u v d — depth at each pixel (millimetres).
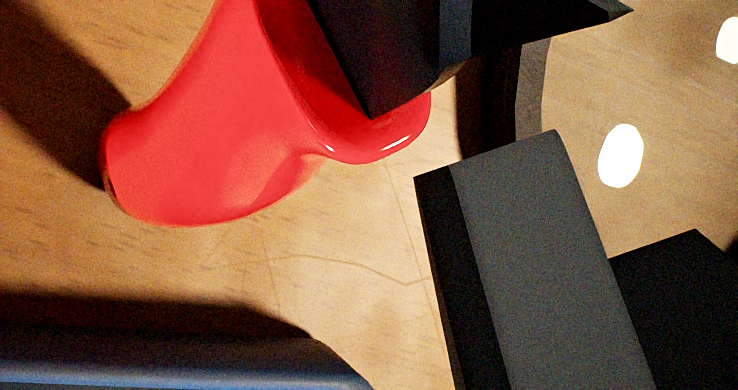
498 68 205
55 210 187
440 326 215
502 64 204
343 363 194
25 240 186
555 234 56
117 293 192
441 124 209
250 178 118
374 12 92
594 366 51
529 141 61
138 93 189
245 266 200
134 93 189
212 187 128
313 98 98
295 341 199
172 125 134
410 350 213
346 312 208
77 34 184
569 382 50
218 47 112
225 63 111
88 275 190
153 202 154
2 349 172
